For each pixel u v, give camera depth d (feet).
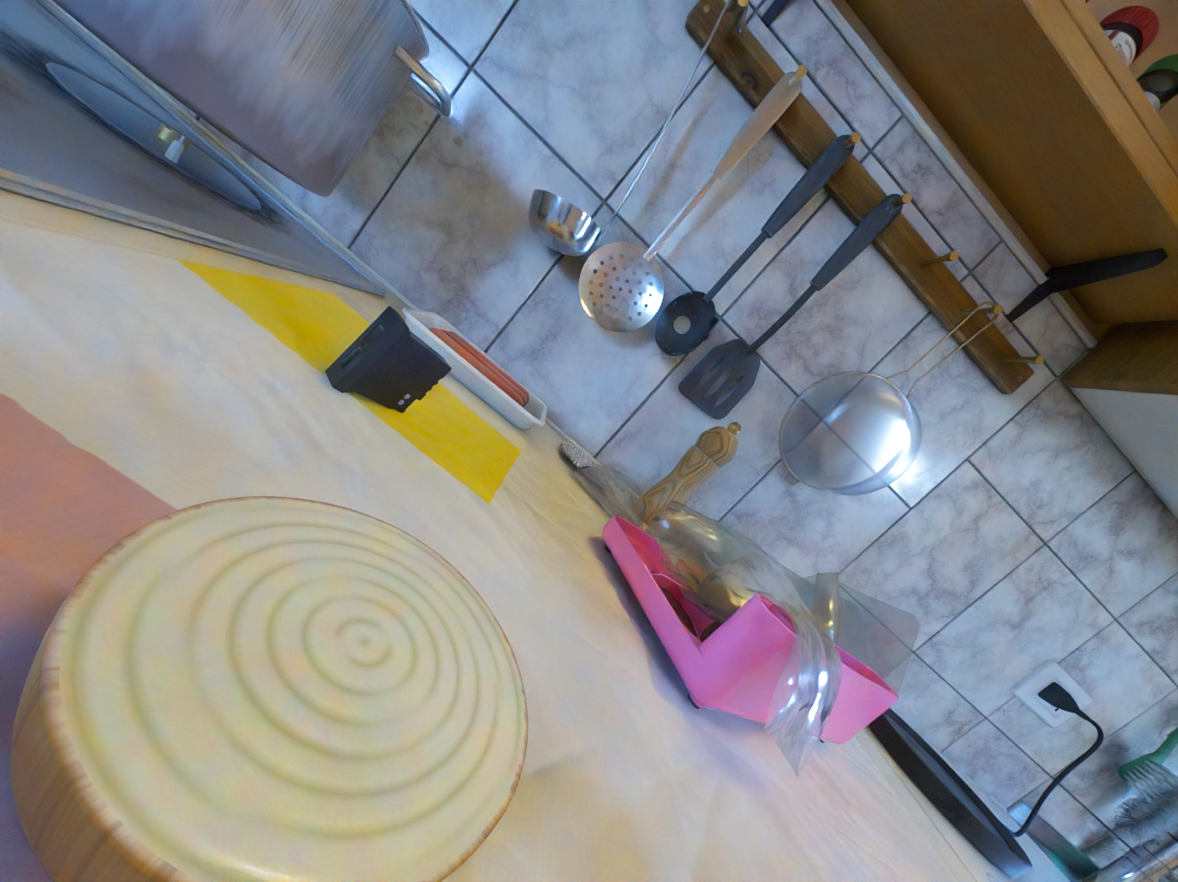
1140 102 1.283
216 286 0.724
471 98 1.581
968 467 1.987
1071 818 2.565
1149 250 1.485
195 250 0.780
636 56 1.557
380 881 0.169
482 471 0.915
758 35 1.549
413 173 1.638
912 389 1.769
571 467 1.545
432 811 0.203
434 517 0.641
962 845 1.292
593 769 0.471
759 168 1.657
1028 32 1.262
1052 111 1.371
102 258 0.564
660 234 1.709
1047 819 2.563
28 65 0.858
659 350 1.824
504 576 0.651
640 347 1.819
